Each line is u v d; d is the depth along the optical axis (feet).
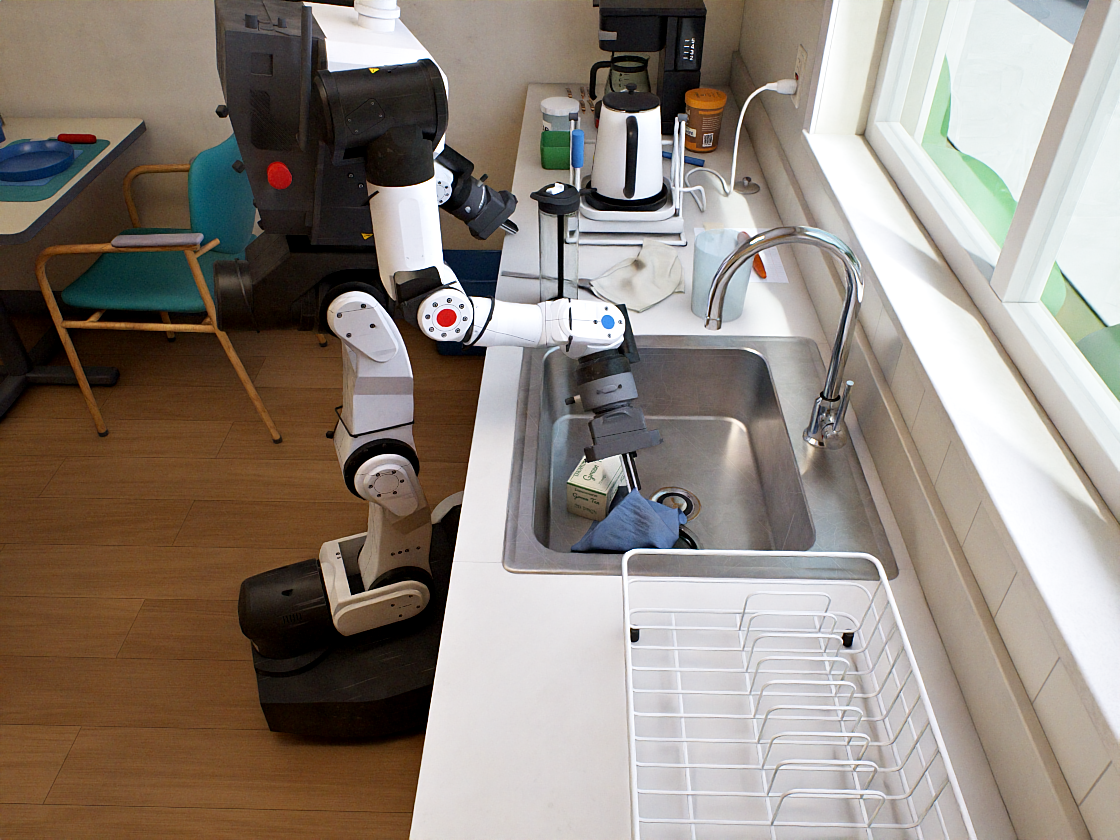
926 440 3.846
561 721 3.251
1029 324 3.759
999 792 3.039
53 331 10.144
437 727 3.232
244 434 8.965
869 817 2.969
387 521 5.755
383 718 6.061
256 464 8.607
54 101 9.114
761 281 5.771
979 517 3.331
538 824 2.950
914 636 3.552
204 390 9.546
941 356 3.820
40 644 6.941
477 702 3.314
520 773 3.092
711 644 3.521
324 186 4.078
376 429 5.277
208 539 7.825
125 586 7.403
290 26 3.812
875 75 5.591
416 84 3.507
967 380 3.682
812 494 4.187
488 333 4.215
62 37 8.710
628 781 3.069
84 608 7.221
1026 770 2.858
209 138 9.325
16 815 5.864
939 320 4.046
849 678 3.397
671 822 2.879
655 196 6.173
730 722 3.249
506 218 6.048
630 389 4.428
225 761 6.168
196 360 9.989
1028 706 2.928
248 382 8.398
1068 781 2.708
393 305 4.819
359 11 3.987
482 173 9.499
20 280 10.477
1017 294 3.869
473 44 8.661
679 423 5.401
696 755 3.146
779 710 3.288
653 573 3.798
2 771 6.108
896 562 3.862
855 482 4.252
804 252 5.771
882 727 3.233
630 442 4.423
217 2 3.951
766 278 5.802
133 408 9.298
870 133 5.695
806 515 4.123
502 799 3.018
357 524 7.971
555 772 3.095
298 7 4.122
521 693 3.344
